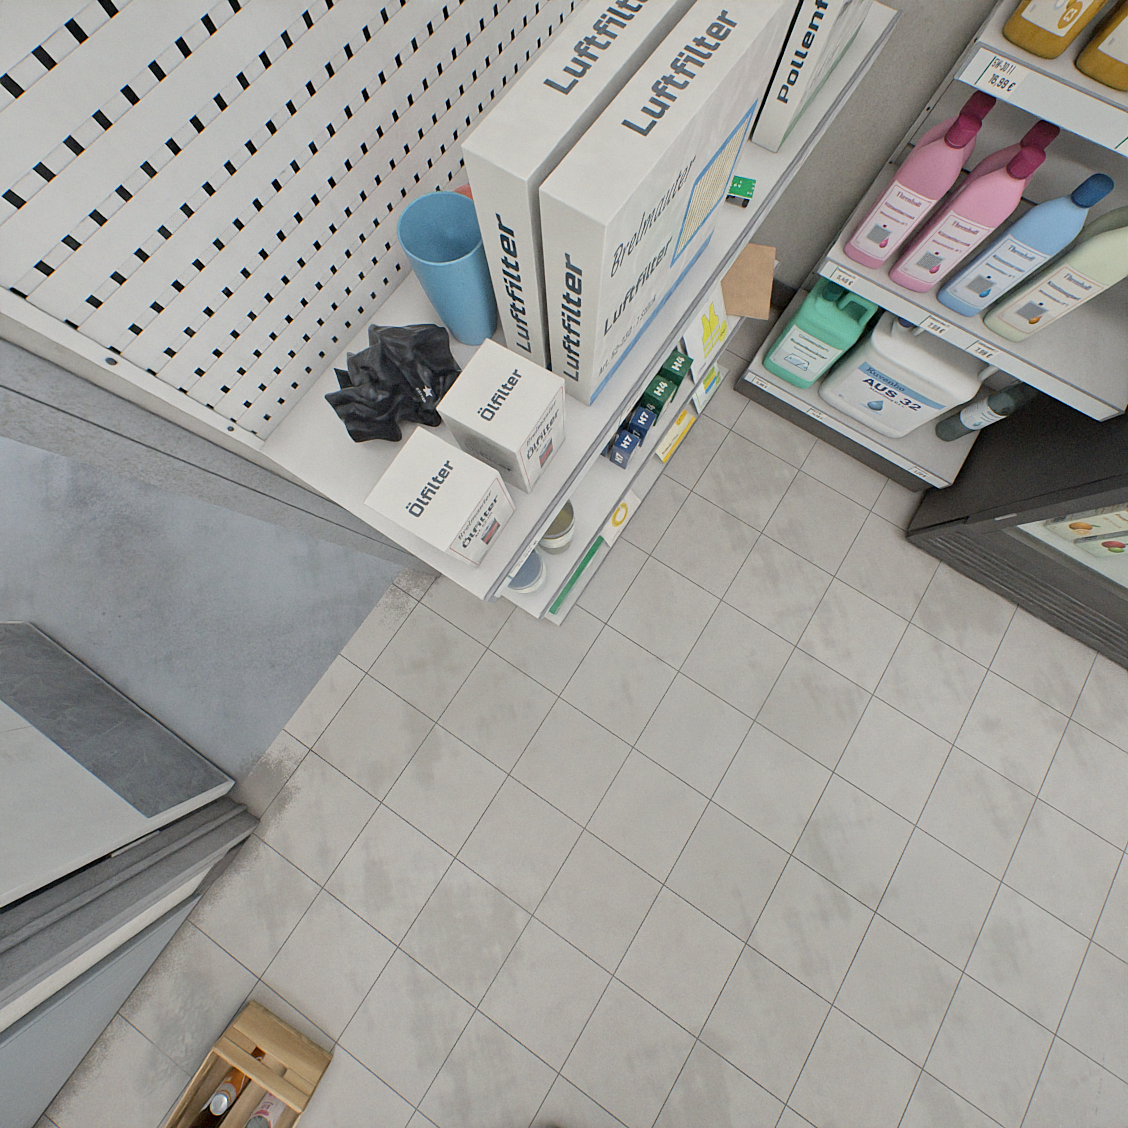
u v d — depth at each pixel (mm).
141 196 252
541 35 430
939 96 814
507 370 319
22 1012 706
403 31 321
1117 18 523
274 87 276
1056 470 904
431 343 399
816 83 468
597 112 258
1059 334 856
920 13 777
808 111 501
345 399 393
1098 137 582
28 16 190
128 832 869
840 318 1003
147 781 994
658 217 290
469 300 368
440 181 426
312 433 422
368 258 405
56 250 236
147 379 304
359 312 454
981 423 1084
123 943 877
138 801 938
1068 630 1192
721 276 481
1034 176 835
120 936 846
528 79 250
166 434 379
